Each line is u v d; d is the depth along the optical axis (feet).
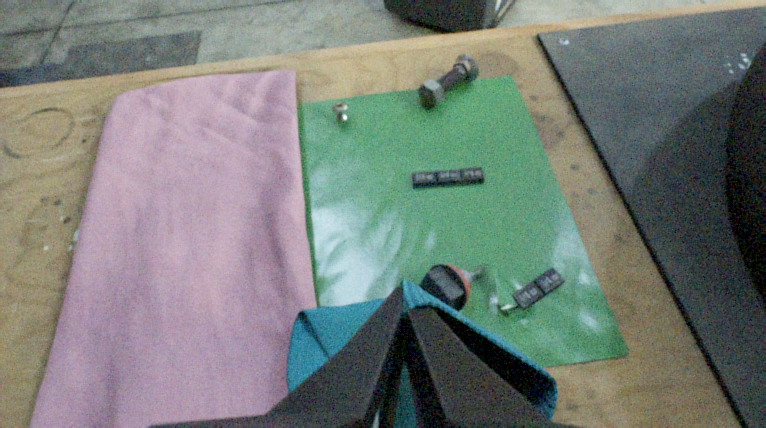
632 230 0.998
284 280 0.903
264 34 6.356
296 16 6.562
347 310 0.868
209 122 1.217
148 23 6.717
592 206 1.041
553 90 1.270
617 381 0.821
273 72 1.310
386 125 1.226
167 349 0.827
